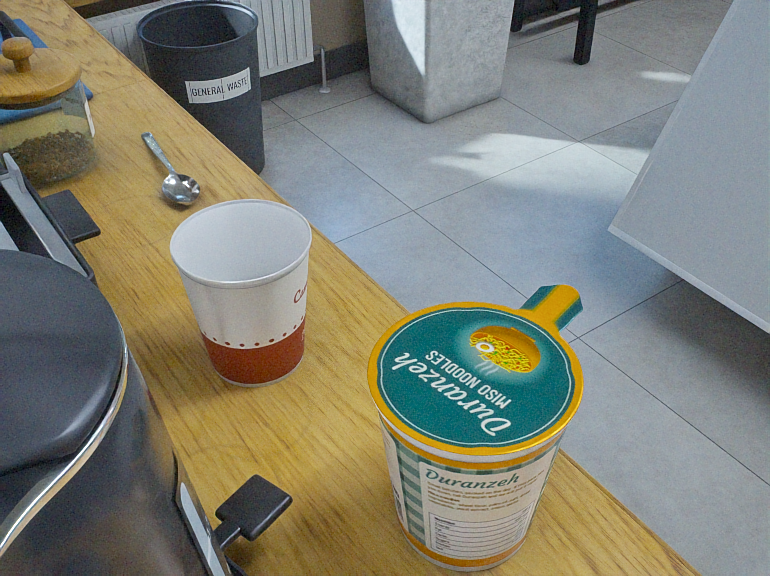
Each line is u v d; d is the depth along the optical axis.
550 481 0.473
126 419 0.241
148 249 0.639
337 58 2.816
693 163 1.757
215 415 0.512
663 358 1.825
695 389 1.755
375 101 2.725
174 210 0.678
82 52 0.904
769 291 1.633
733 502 1.542
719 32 1.734
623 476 1.589
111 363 0.237
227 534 0.401
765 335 1.876
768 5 1.668
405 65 2.560
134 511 0.245
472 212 2.248
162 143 0.758
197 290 0.478
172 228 0.659
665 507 1.535
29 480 0.370
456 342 0.404
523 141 2.524
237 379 0.525
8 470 0.212
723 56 1.726
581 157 2.452
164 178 0.714
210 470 0.481
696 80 1.762
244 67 2.157
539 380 0.385
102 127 0.781
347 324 0.573
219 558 0.317
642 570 0.430
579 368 0.390
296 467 0.482
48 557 0.218
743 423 1.684
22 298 0.251
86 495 0.225
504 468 0.364
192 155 0.742
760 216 1.653
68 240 0.547
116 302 0.593
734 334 1.879
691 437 1.658
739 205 1.684
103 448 0.229
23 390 0.223
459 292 1.999
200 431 0.503
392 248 2.132
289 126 2.608
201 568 0.292
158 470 0.260
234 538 0.402
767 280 1.636
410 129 2.586
